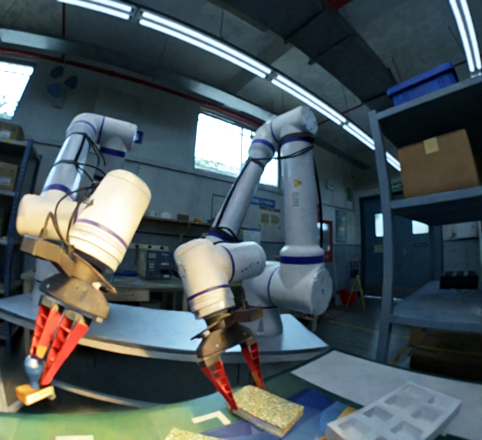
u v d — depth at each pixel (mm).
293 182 758
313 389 406
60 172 490
